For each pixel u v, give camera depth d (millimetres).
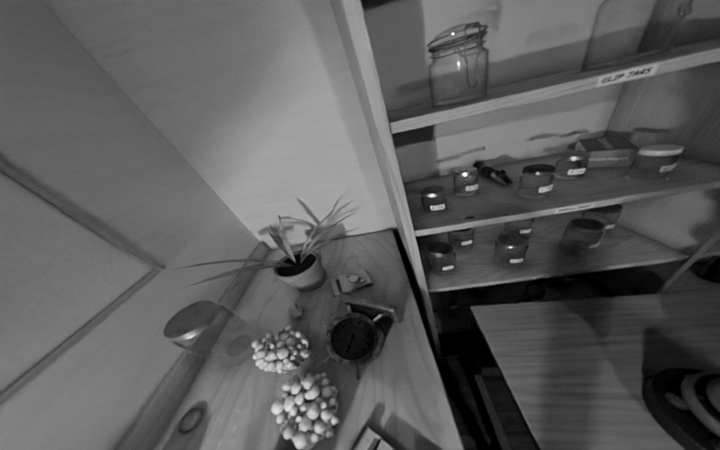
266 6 513
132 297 492
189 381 530
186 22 528
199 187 774
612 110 657
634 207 684
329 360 512
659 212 626
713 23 441
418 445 358
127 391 437
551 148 731
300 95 634
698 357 425
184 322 484
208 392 507
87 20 523
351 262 820
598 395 409
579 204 467
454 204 582
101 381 408
